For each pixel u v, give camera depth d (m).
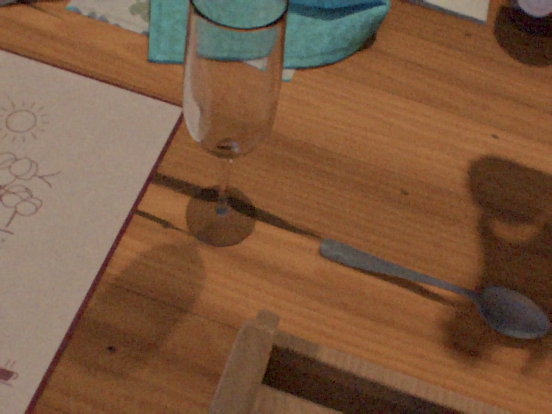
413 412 0.337
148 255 0.451
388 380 0.318
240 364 0.177
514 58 0.626
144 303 0.431
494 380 0.433
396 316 0.450
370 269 0.464
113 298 0.430
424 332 0.446
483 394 0.426
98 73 0.542
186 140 0.514
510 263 0.489
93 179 0.479
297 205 0.493
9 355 0.397
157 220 0.468
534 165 0.549
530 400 0.428
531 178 0.540
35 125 0.500
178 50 0.564
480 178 0.533
